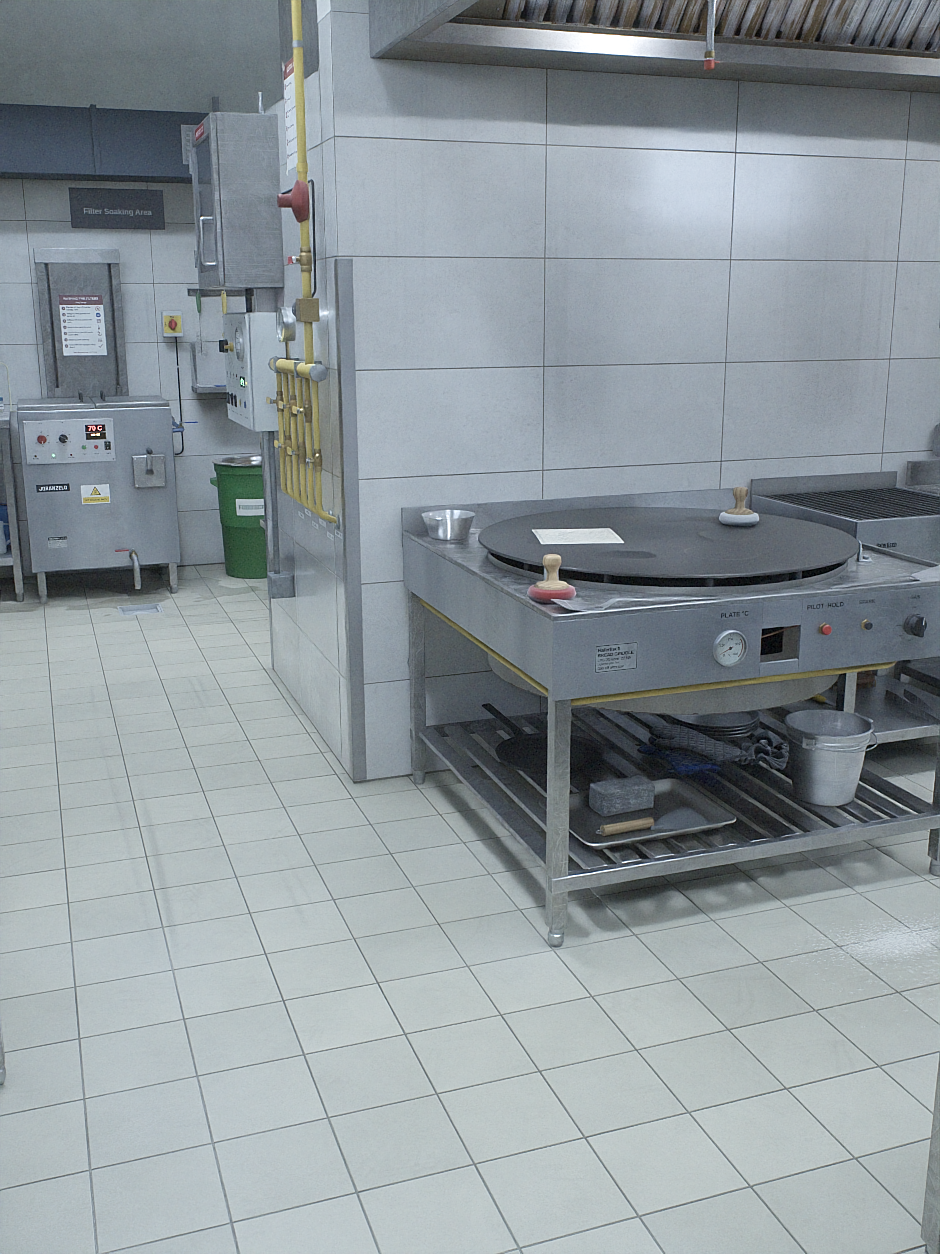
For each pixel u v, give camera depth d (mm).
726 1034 2389
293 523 4182
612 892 2973
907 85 3629
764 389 3809
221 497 6412
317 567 3877
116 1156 2054
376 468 3457
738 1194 1958
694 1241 1860
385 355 3389
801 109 3628
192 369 6493
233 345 4236
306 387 3522
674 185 3552
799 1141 2081
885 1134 2098
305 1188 1976
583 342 3574
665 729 3444
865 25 3401
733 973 2608
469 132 3322
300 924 2826
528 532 3221
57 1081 2254
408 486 3500
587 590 2780
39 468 5765
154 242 6342
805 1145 2071
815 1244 1852
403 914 2870
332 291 3374
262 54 6302
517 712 3789
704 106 3526
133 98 6151
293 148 3668
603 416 3650
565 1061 2306
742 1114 2152
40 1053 2340
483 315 3455
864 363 3907
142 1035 2396
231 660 4960
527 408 3564
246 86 6312
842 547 2997
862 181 3752
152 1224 1900
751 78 3505
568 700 2572
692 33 3276
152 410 5872
